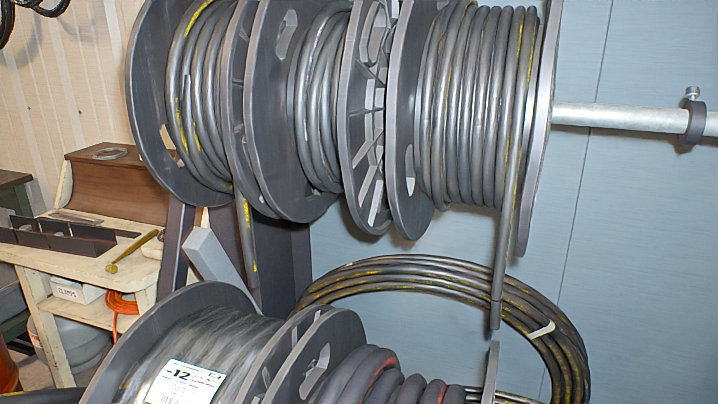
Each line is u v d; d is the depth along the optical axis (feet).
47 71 6.076
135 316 4.740
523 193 1.765
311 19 2.412
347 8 2.436
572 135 4.153
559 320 4.027
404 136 1.952
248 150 2.266
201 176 2.551
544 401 5.291
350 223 5.303
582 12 3.777
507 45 1.961
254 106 2.036
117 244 4.490
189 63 2.320
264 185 2.212
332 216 5.351
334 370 2.476
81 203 5.324
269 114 2.154
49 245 4.438
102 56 5.648
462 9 2.006
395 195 1.984
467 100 1.918
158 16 2.310
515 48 1.887
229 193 3.077
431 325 5.438
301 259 5.689
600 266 4.499
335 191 2.540
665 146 3.925
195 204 2.776
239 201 2.433
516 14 1.998
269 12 2.049
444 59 1.902
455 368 5.549
